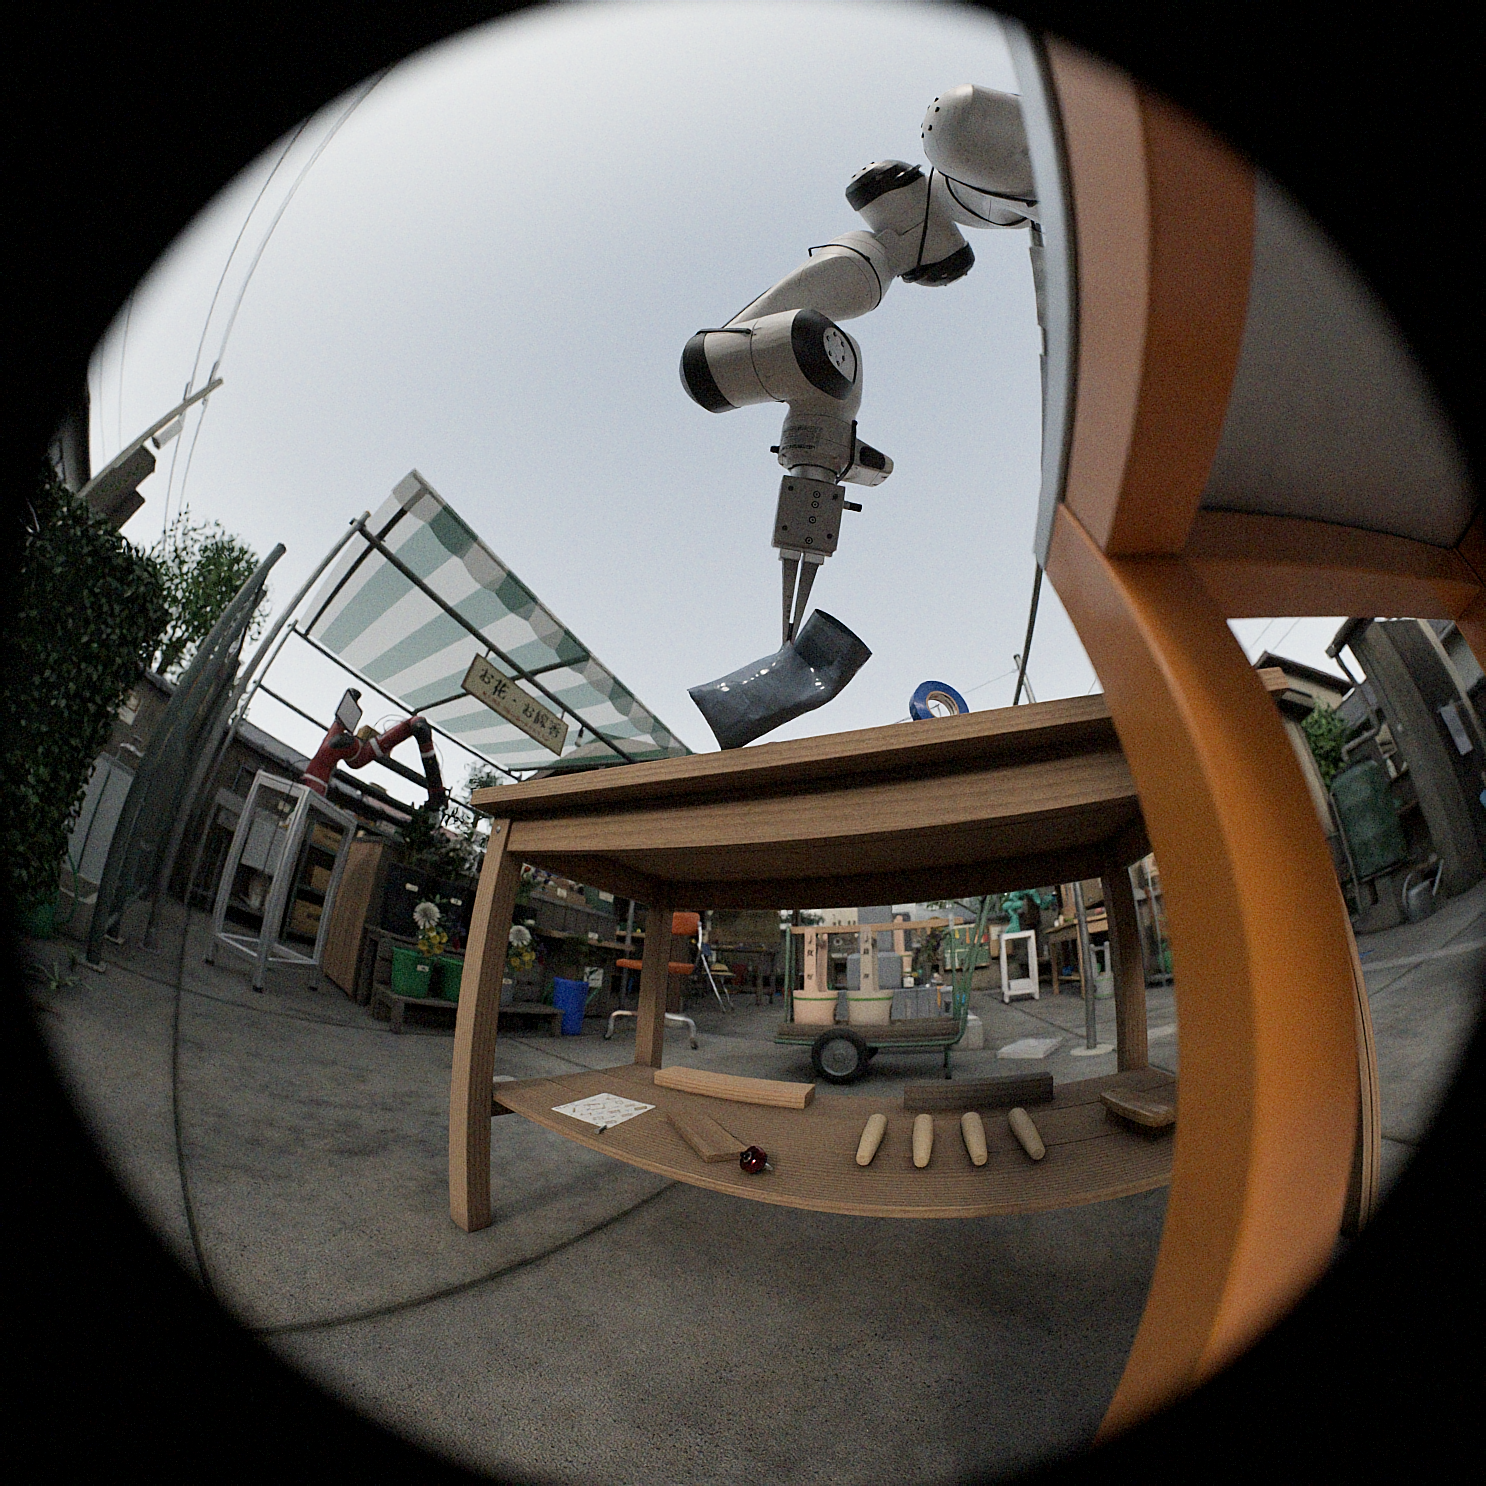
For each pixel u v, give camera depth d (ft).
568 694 9.904
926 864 2.712
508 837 2.080
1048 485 0.392
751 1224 1.618
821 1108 1.968
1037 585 3.897
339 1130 1.298
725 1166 1.219
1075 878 2.354
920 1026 5.159
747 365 1.037
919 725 1.367
